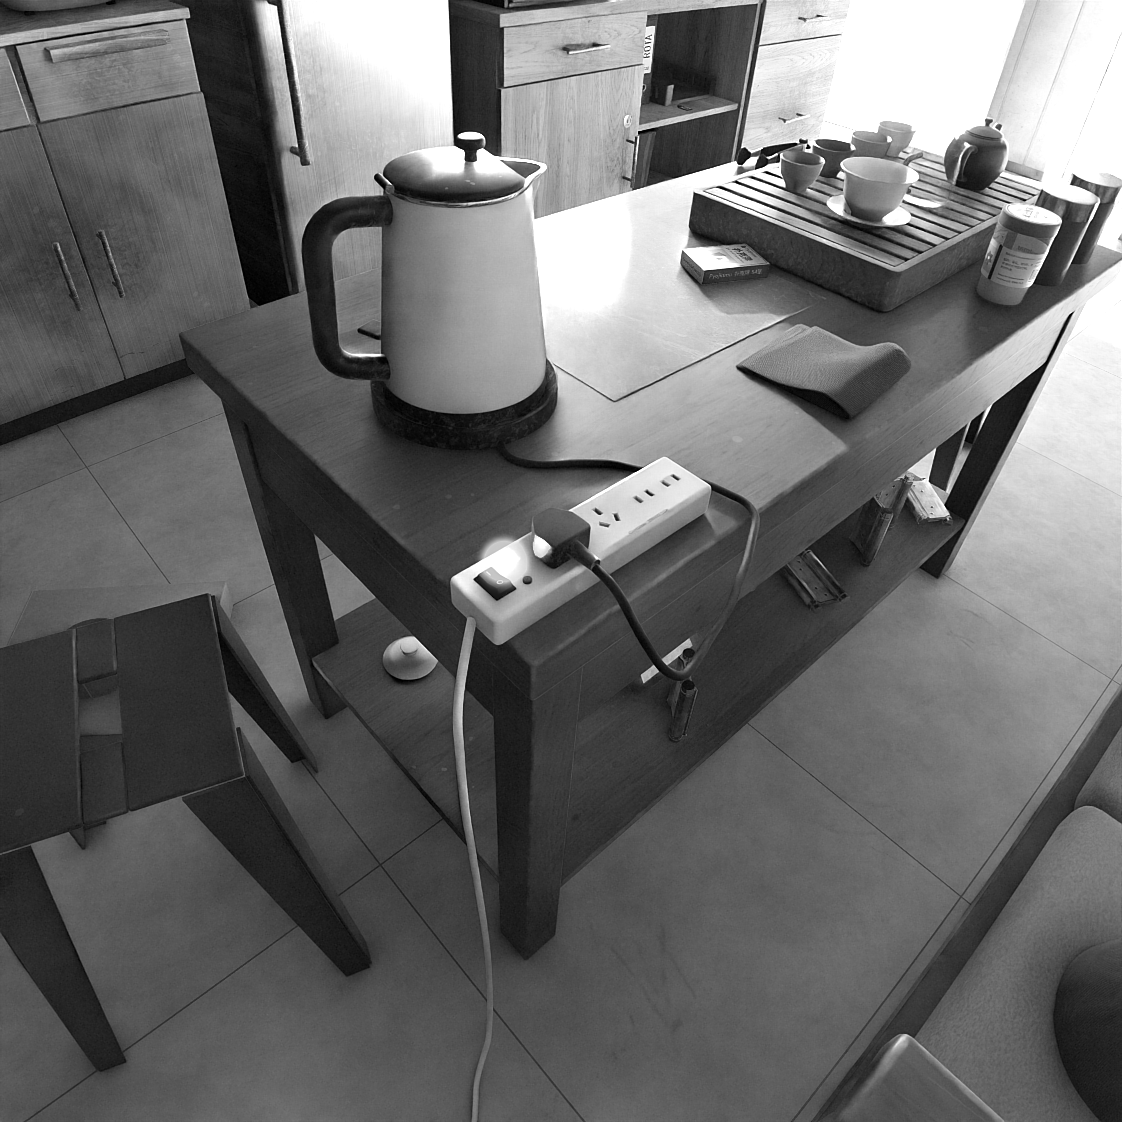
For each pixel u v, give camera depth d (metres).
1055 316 1.034
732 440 0.752
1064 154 3.386
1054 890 0.722
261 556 1.567
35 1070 0.915
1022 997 0.652
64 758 0.733
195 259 1.814
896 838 1.193
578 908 1.101
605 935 1.075
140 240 1.706
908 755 1.301
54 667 0.807
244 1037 0.960
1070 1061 0.605
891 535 1.452
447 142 2.015
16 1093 0.895
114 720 1.210
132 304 1.770
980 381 1.038
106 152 1.563
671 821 1.202
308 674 1.240
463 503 0.670
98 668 0.809
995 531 1.719
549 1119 0.915
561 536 0.568
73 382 1.773
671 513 0.630
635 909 1.103
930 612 1.536
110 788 0.714
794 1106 0.932
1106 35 3.061
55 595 1.387
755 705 1.167
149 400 1.937
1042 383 1.296
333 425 0.742
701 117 2.760
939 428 1.021
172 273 1.795
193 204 1.742
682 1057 0.969
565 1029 0.988
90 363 1.777
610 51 2.117
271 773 1.228
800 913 1.106
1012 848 0.842
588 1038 0.981
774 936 1.082
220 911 1.071
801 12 2.543
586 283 0.974
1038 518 1.759
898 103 3.677
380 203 0.614
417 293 0.644
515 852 0.850
